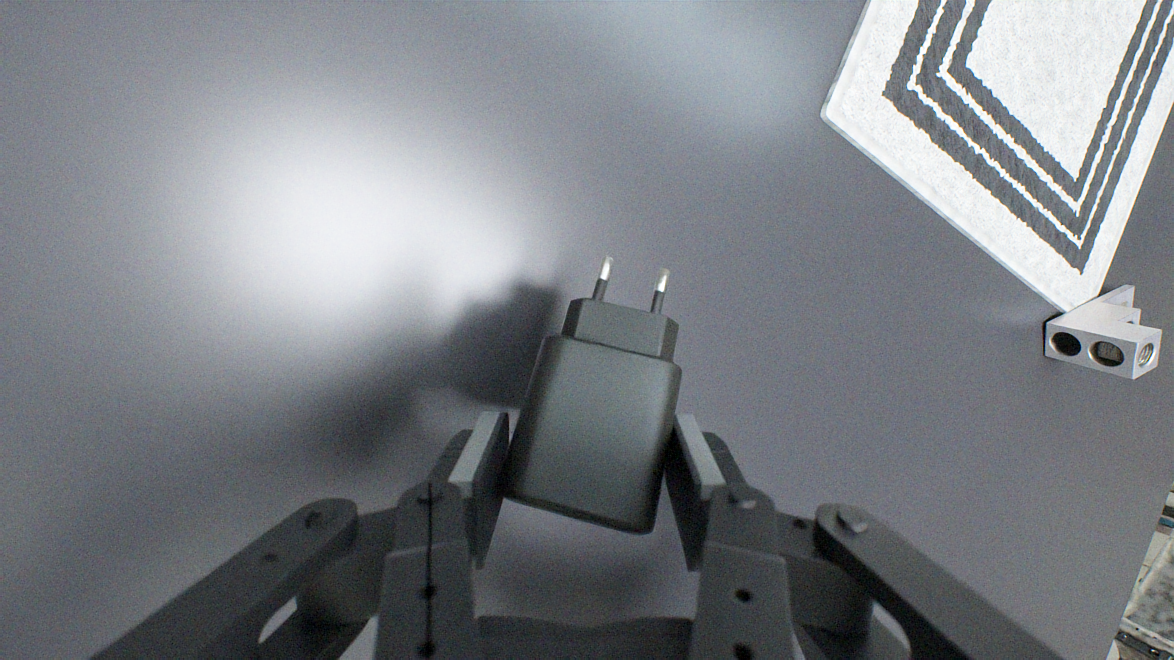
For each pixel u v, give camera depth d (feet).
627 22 0.715
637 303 0.778
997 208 1.061
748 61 0.799
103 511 0.557
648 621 0.230
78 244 0.520
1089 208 1.192
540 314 0.721
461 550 0.242
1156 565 3.097
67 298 0.523
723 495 0.317
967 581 1.221
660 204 0.772
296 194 0.588
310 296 0.607
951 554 1.181
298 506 0.632
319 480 0.637
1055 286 1.179
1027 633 0.218
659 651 0.211
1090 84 1.131
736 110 0.802
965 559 1.206
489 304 0.691
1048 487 1.308
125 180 0.528
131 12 0.513
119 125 0.521
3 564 0.530
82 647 0.565
